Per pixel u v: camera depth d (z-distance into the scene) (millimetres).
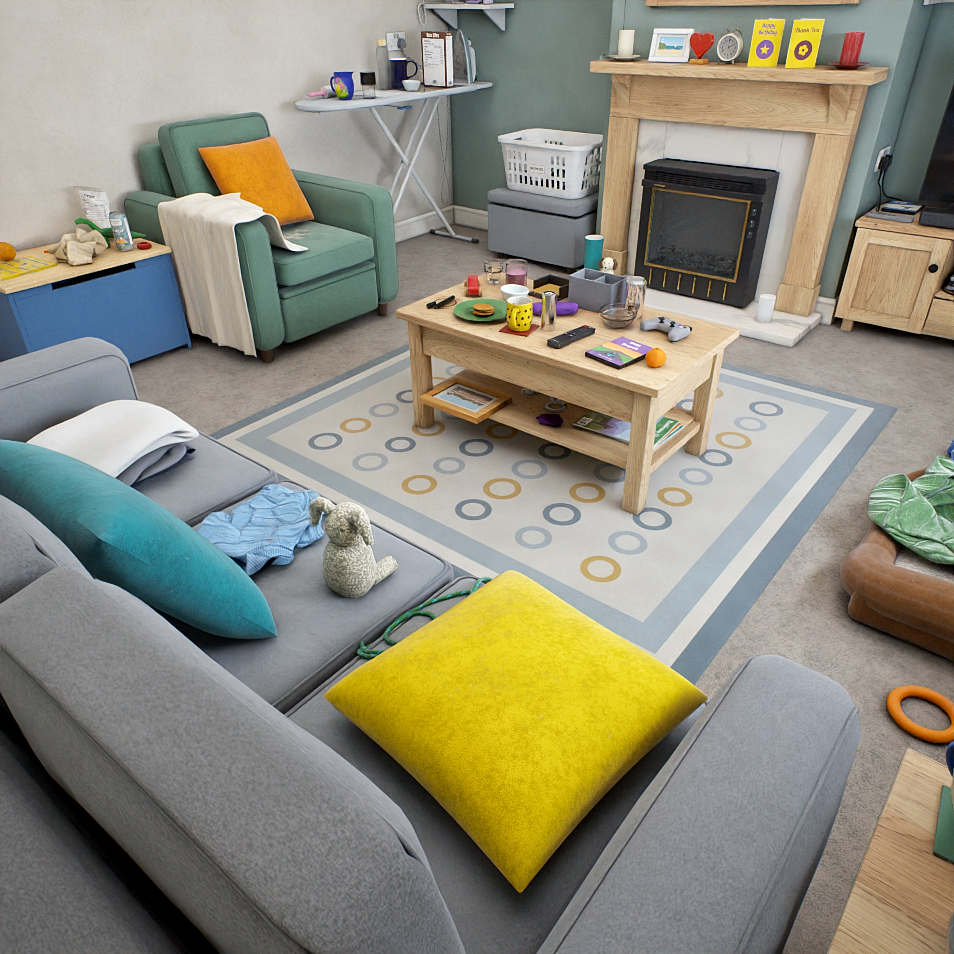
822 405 2916
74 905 596
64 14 3071
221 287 3158
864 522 2301
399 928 527
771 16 3237
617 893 772
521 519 2322
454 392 2694
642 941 731
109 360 1968
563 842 993
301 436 2772
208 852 544
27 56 3020
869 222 3245
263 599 1279
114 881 639
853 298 3423
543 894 942
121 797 609
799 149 3352
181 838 571
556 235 4194
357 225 3534
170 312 3338
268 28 3746
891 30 3007
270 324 3191
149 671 664
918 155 3416
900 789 926
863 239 3290
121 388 2009
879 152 3283
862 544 2055
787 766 890
